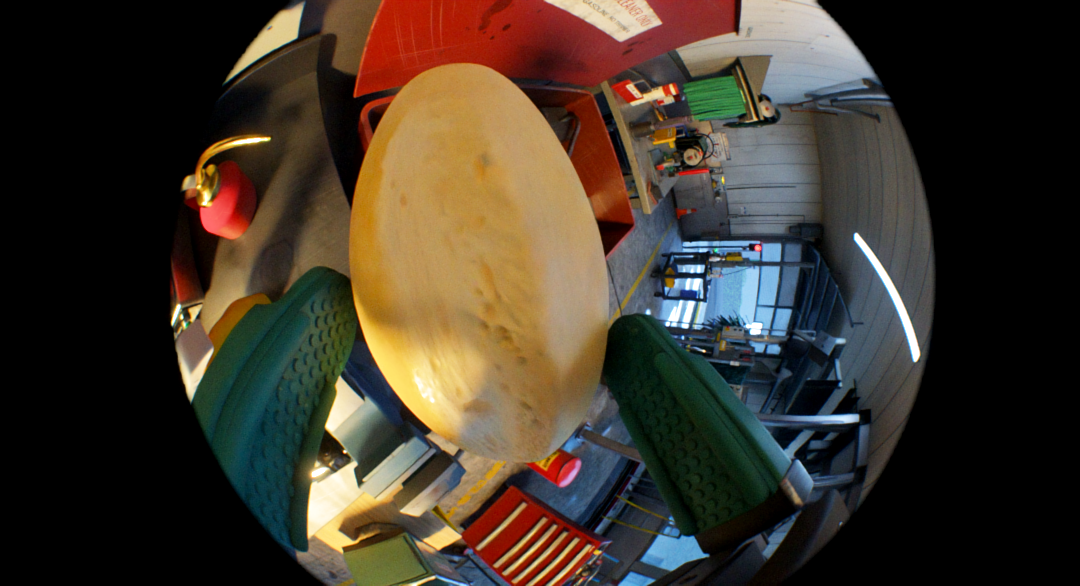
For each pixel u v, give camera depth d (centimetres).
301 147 14.9
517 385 5.2
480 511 125.4
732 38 34.1
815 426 92.1
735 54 47.6
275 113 9.2
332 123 29.8
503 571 65.5
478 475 129.3
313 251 18.9
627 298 281.2
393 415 20.0
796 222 312.3
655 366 5.6
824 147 170.5
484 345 5.2
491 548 84.6
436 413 5.1
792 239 331.4
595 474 258.7
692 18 23.0
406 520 31.8
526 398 5.2
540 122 5.5
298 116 12.7
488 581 108.1
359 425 15.9
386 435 16.8
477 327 5.1
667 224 413.0
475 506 123.0
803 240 311.2
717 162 376.7
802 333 160.1
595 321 6.3
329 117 27.0
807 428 100.0
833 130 117.5
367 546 15.3
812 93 71.4
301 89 11.1
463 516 113.3
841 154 121.2
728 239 443.5
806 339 151.2
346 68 17.8
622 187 81.0
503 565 70.6
